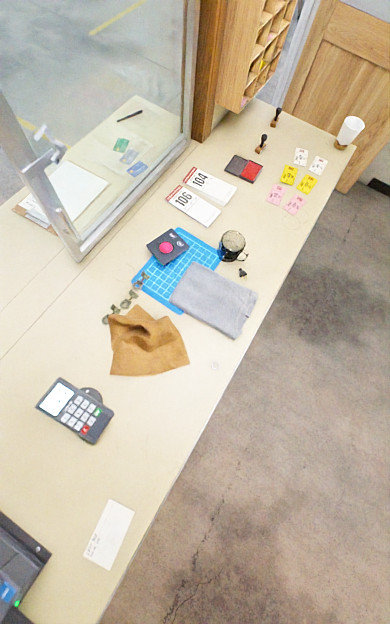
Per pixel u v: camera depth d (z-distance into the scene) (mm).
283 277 952
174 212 1017
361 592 1370
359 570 1403
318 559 1406
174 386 784
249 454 1561
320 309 1950
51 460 691
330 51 1745
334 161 1196
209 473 1509
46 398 601
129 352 783
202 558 1367
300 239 1020
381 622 1333
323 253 2137
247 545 1403
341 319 1934
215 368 813
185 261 938
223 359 825
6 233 924
